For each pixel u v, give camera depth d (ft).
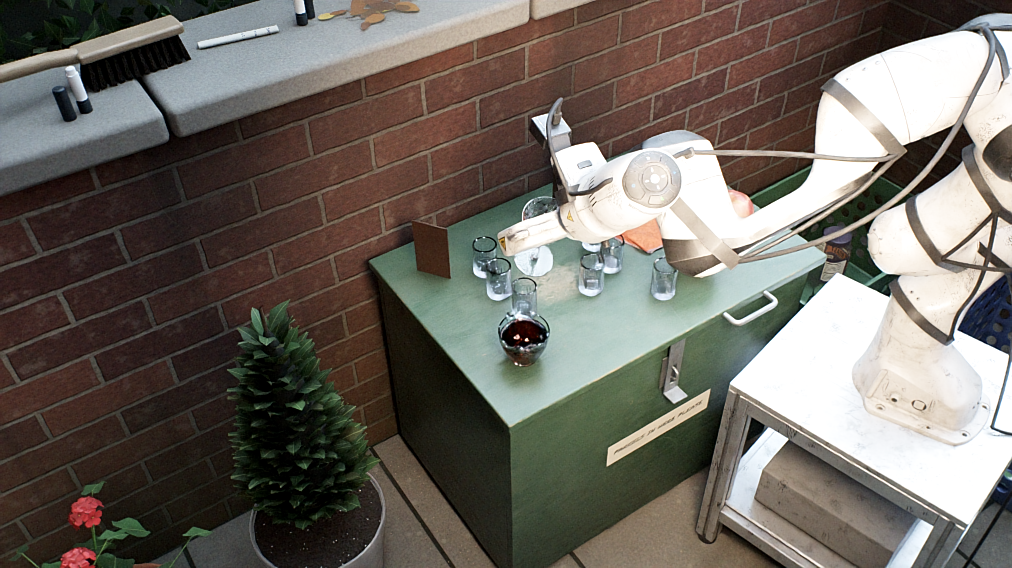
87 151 4.315
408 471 6.840
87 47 4.481
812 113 7.837
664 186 3.458
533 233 3.918
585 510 5.976
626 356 5.080
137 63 4.703
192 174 4.790
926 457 4.880
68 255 4.660
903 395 5.002
